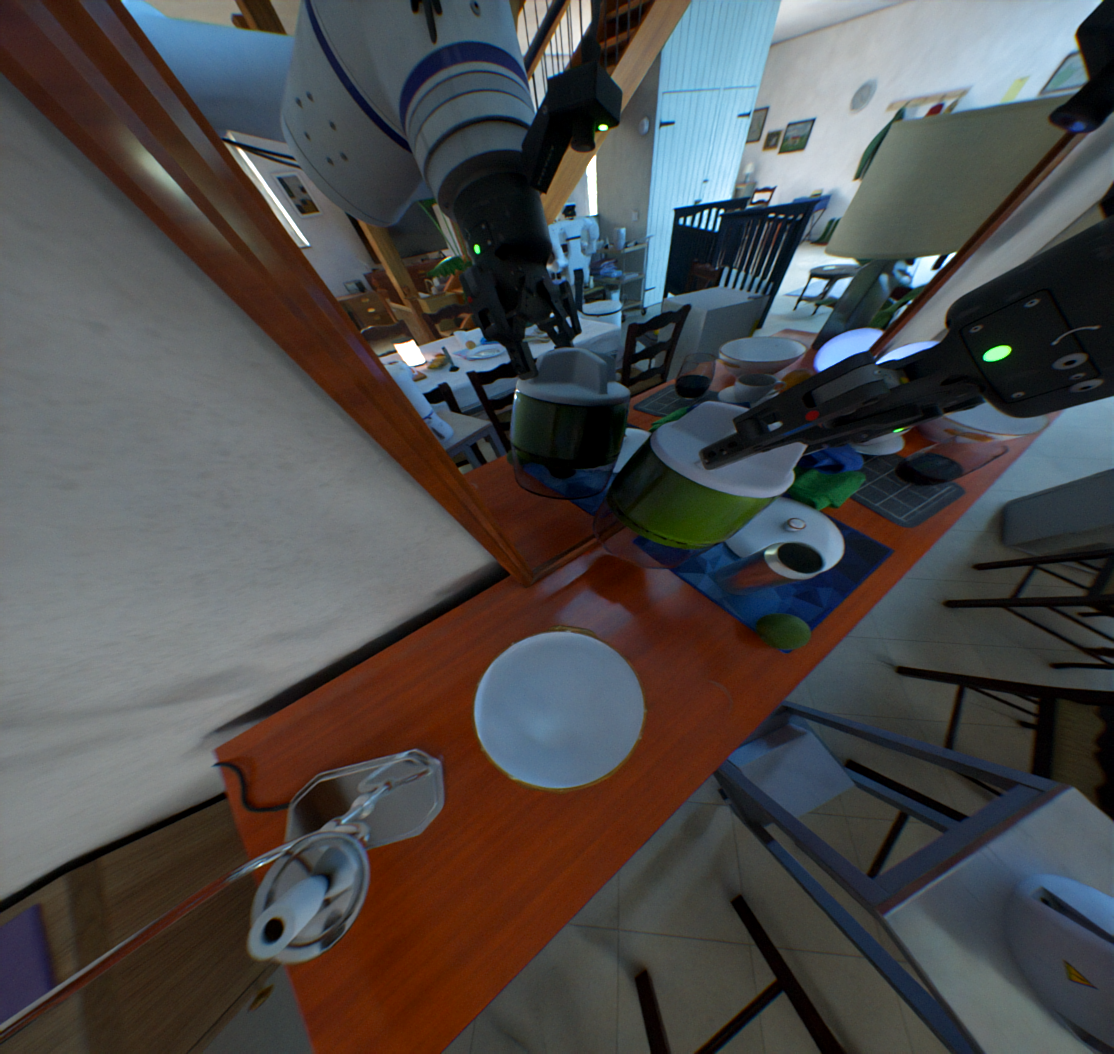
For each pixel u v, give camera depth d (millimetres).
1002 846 433
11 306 89
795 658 447
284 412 152
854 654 1343
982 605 1332
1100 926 358
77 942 449
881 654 1342
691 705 416
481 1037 828
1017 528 1615
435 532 322
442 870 334
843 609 485
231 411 139
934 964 378
